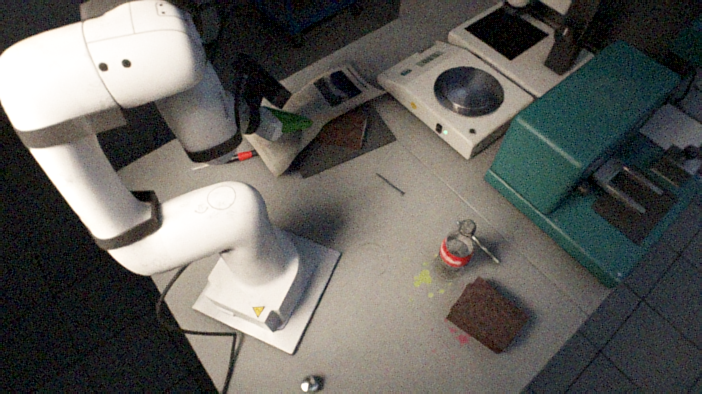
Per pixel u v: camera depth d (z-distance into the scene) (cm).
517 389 63.0
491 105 84.8
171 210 45.5
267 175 83.1
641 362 147.2
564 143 62.7
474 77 87.7
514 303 70.0
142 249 43.5
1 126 202.6
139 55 33.7
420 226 77.4
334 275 72.4
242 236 47.9
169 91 37.3
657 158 80.6
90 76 33.0
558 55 90.1
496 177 78.2
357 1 238.4
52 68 32.0
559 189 66.6
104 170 40.1
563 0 81.8
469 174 83.6
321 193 81.0
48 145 34.2
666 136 85.2
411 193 81.2
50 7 162.7
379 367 64.6
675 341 151.0
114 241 41.3
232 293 61.8
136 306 156.6
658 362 147.2
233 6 253.2
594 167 69.0
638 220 73.0
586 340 151.3
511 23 102.1
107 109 35.3
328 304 69.7
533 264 73.8
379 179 82.8
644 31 92.3
